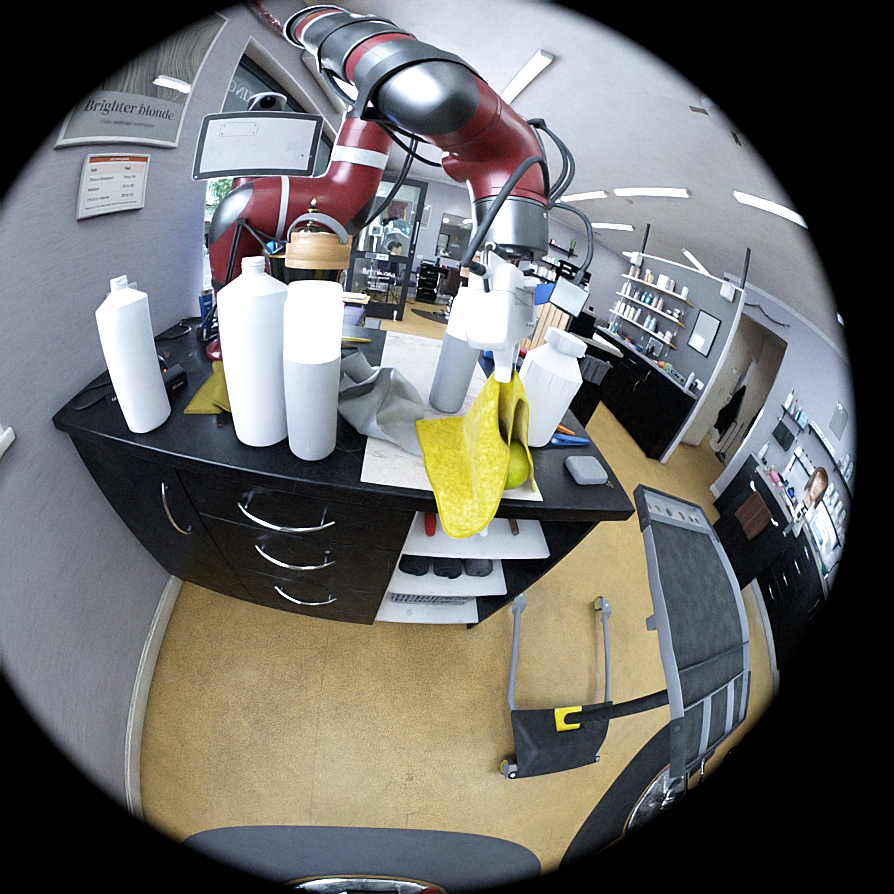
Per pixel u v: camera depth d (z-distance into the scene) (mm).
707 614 283
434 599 837
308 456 343
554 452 463
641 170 1009
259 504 407
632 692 597
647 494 602
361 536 445
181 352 544
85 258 258
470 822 249
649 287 2257
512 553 581
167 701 438
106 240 296
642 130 501
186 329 664
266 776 350
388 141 317
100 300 360
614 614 960
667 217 1485
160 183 361
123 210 293
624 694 602
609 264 4599
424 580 743
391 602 885
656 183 1036
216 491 395
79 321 313
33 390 216
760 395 1921
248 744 435
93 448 357
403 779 430
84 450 364
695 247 1590
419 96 93
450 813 297
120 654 386
